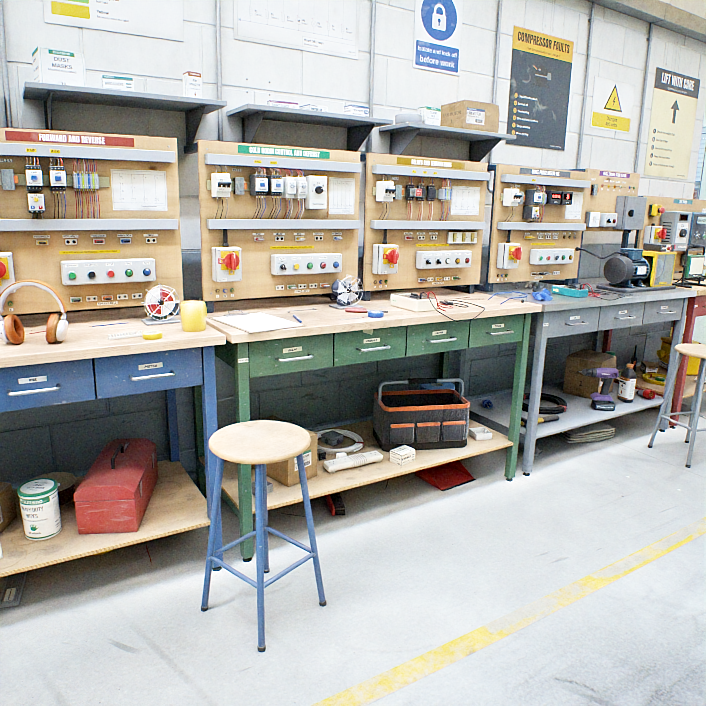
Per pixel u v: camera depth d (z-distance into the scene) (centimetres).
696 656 173.4
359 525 246.0
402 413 265.0
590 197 336.2
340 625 185.9
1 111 198.1
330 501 256.9
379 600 198.5
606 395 330.4
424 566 218.3
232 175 219.0
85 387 174.2
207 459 200.4
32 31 197.3
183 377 189.7
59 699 153.1
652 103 379.5
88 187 190.6
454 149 303.4
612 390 369.7
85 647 172.5
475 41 295.3
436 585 207.2
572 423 310.1
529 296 293.1
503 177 287.3
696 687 161.4
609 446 334.7
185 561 217.5
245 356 198.9
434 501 267.8
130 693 156.4
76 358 167.7
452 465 302.9
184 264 243.9
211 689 159.0
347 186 245.4
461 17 287.2
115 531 196.1
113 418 242.5
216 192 211.1
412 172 256.1
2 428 220.8
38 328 193.8
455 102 280.0
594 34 338.3
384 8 264.9
